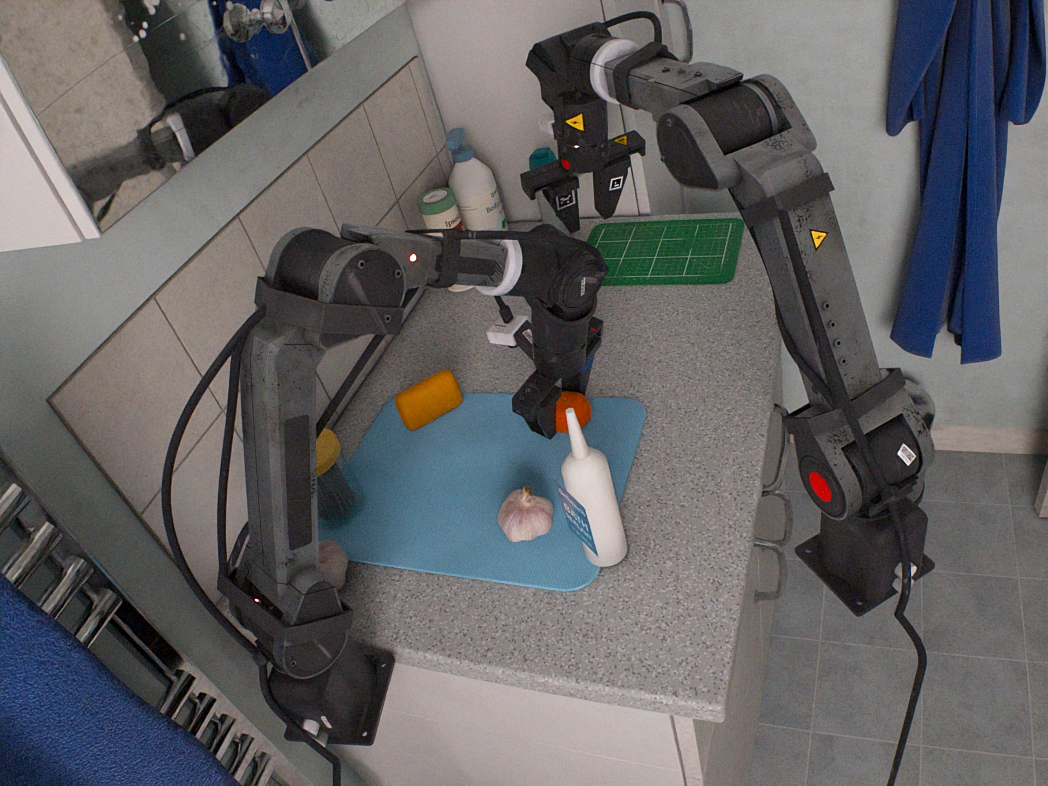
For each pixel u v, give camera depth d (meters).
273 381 0.534
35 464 0.638
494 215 1.237
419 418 0.961
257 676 0.910
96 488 0.698
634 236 1.204
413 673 0.774
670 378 0.939
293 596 0.591
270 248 0.899
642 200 1.257
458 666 0.716
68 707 0.543
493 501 0.853
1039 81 1.168
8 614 0.498
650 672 0.659
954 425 1.777
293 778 0.834
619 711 0.687
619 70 0.658
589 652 0.688
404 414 0.950
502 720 0.785
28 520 0.542
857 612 0.645
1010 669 1.382
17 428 0.621
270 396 0.538
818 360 0.572
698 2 1.343
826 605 1.597
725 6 1.332
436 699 0.802
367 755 1.024
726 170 0.553
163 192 0.756
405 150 1.161
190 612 0.810
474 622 0.742
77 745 0.553
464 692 0.766
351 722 0.665
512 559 0.786
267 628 0.597
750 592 1.038
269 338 0.532
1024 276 1.476
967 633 1.462
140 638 0.641
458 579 0.787
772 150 0.554
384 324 0.558
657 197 1.310
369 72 1.076
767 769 1.374
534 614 0.733
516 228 1.323
